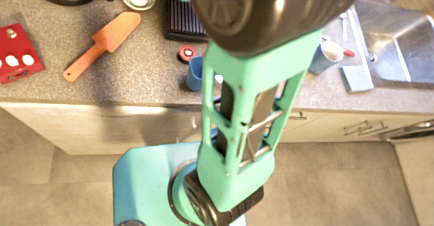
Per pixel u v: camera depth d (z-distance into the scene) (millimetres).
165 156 631
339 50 810
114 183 577
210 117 280
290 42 181
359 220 1747
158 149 632
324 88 855
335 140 1677
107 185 1376
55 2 673
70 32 665
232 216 423
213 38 193
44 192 1283
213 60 222
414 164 1918
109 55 675
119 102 649
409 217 1875
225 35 178
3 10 634
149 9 761
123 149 1274
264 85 197
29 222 1224
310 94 828
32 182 1283
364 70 912
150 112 743
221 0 160
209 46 219
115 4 733
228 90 243
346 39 968
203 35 736
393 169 1988
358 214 1761
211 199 406
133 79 671
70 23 674
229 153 277
